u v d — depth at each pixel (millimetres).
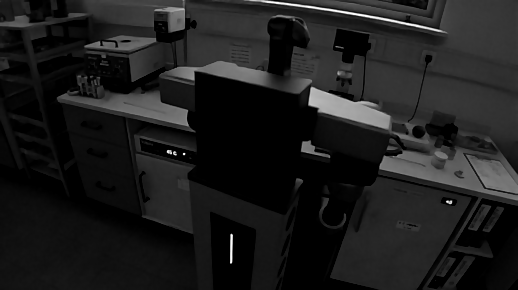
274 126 559
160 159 1657
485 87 1627
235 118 586
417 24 1627
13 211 1951
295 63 1907
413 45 1611
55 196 2152
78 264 1676
